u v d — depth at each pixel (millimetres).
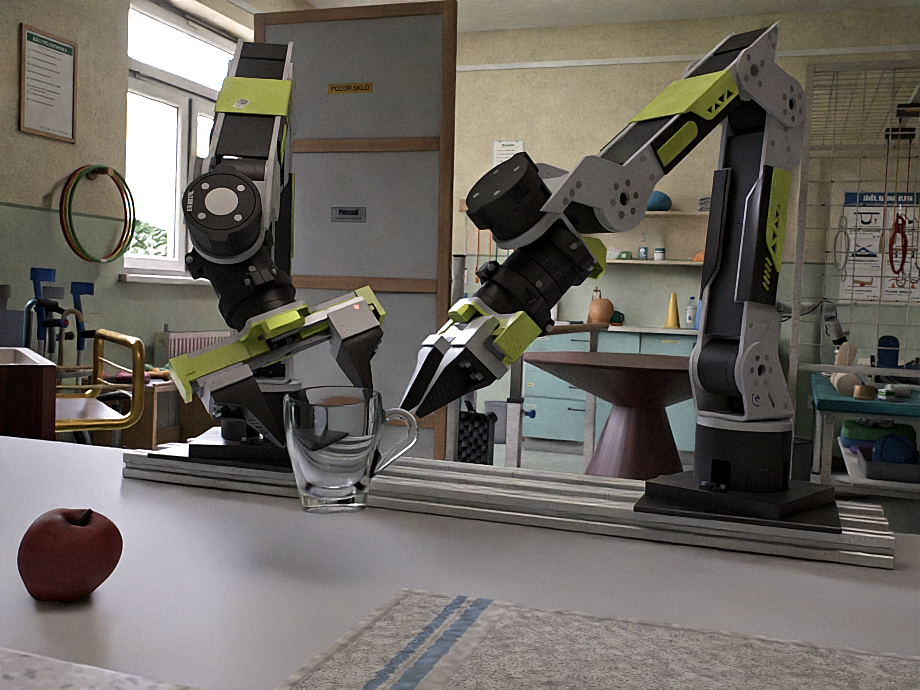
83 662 577
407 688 547
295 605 698
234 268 810
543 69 6710
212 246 759
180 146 5400
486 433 4354
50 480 1104
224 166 782
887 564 861
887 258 6008
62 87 4282
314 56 2926
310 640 628
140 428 4179
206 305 5426
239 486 1082
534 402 6313
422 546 877
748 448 929
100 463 1221
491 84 6840
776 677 586
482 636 637
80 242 4451
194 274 835
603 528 946
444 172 2812
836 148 6002
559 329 4127
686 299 6434
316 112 2939
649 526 936
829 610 737
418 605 696
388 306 2914
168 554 817
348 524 950
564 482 1088
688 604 737
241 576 763
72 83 4339
